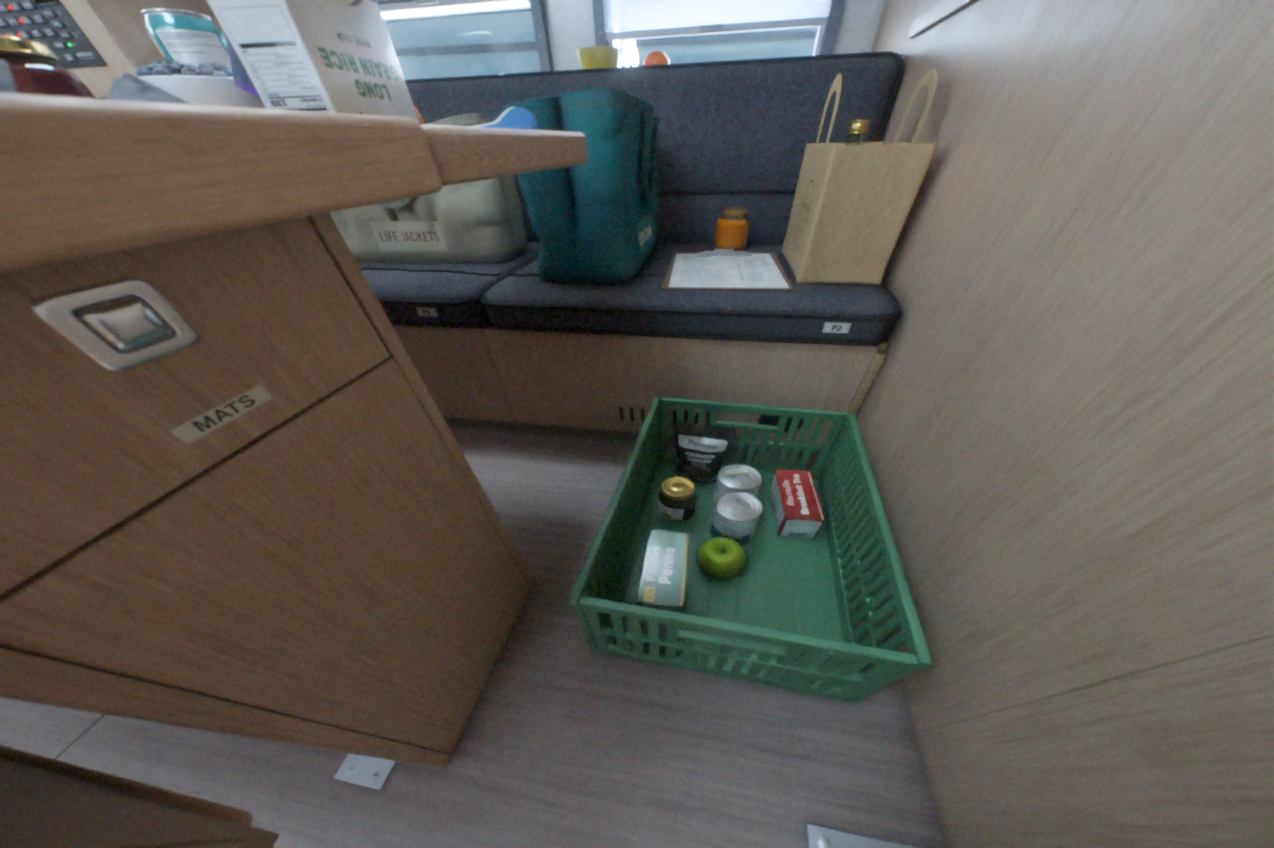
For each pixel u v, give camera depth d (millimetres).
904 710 534
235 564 237
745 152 966
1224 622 233
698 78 892
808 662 460
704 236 1113
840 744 506
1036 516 372
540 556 747
